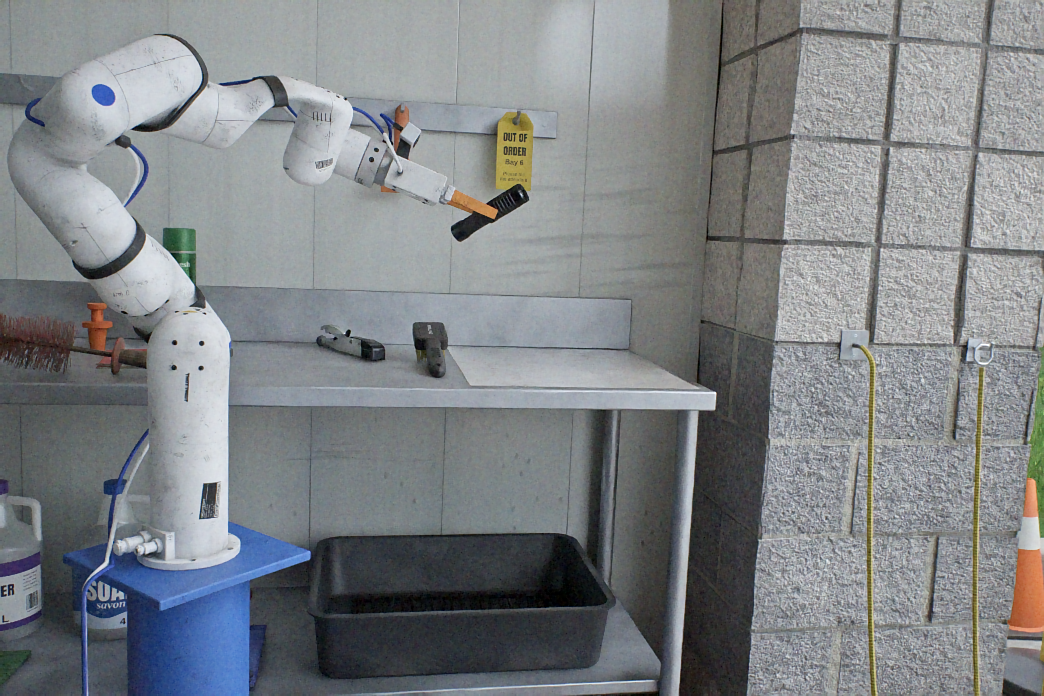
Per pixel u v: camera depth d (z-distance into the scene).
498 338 2.042
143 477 1.966
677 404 1.562
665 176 2.082
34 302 1.861
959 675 1.922
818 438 1.802
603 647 1.791
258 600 1.939
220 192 1.917
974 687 1.779
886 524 1.847
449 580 2.019
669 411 2.159
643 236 2.091
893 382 1.806
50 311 1.869
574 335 2.072
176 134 1.173
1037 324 1.850
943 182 1.767
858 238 1.753
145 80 1.037
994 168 1.791
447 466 2.083
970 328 1.822
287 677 1.617
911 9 1.714
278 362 1.680
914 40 1.729
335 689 1.583
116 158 1.872
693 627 2.143
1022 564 2.701
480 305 2.025
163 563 1.089
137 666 1.105
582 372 1.717
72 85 0.979
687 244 2.112
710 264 2.081
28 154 1.043
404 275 2.007
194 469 1.095
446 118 1.964
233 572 1.093
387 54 1.938
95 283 1.053
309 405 1.452
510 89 1.995
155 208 1.899
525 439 2.106
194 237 1.826
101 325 1.699
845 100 1.711
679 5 2.035
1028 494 2.708
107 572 1.076
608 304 2.076
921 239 1.780
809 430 1.795
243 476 2.003
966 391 1.837
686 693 2.178
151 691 1.099
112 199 1.051
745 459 1.880
